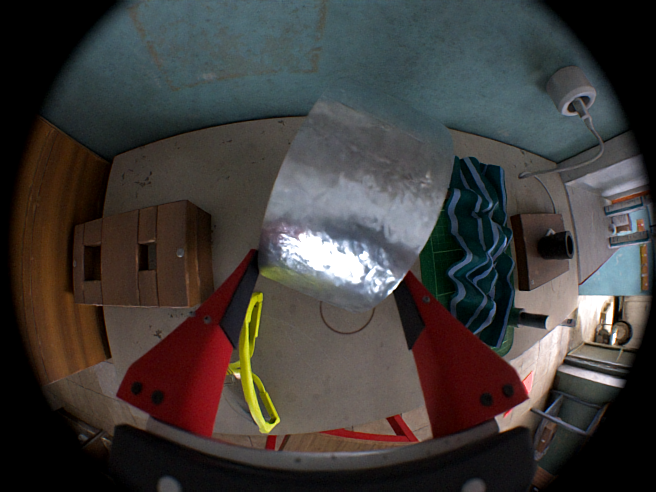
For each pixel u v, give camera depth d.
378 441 0.372
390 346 0.203
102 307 0.173
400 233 0.074
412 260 0.077
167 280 0.134
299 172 0.070
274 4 0.084
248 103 0.191
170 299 0.133
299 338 0.192
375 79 0.176
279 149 0.214
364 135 0.069
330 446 0.347
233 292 0.079
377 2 0.087
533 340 0.234
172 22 0.069
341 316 0.200
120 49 0.064
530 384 1.187
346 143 0.068
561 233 0.184
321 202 0.072
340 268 0.084
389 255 0.077
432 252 0.219
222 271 0.190
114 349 0.154
